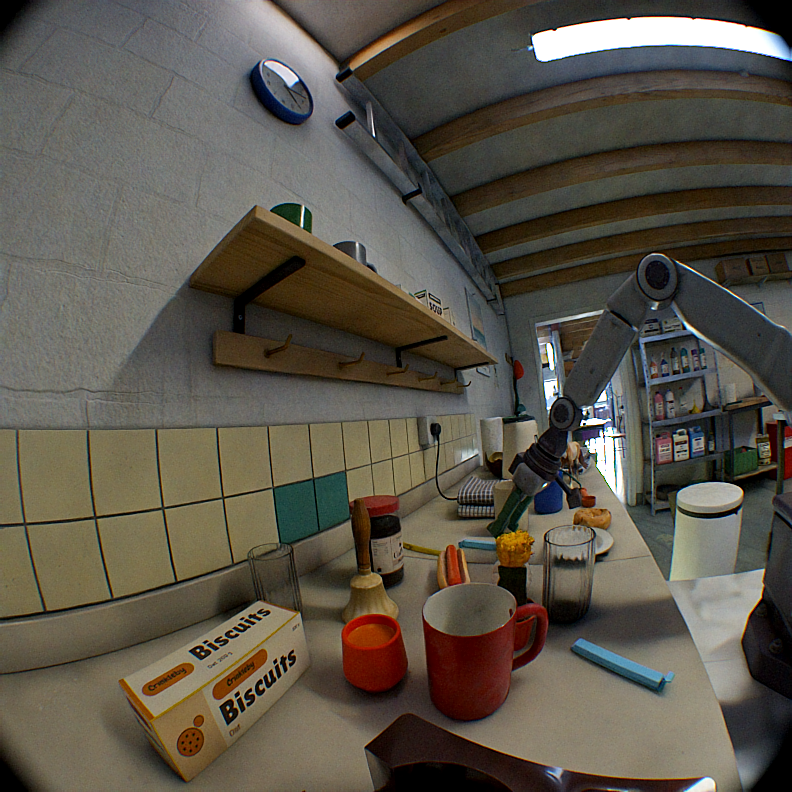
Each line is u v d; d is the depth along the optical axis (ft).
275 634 0.729
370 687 0.671
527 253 8.633
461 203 5.930
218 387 1.392
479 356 3.840
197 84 1.165
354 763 0.433
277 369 1.676
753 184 2.671
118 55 0.618
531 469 1.441
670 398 6.730
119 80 0.695
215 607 1.100
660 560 4.477
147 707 0.317
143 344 1.052
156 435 1.065
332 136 2.497
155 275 1.104
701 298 0.775
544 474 1.400
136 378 1.014
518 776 0.212
